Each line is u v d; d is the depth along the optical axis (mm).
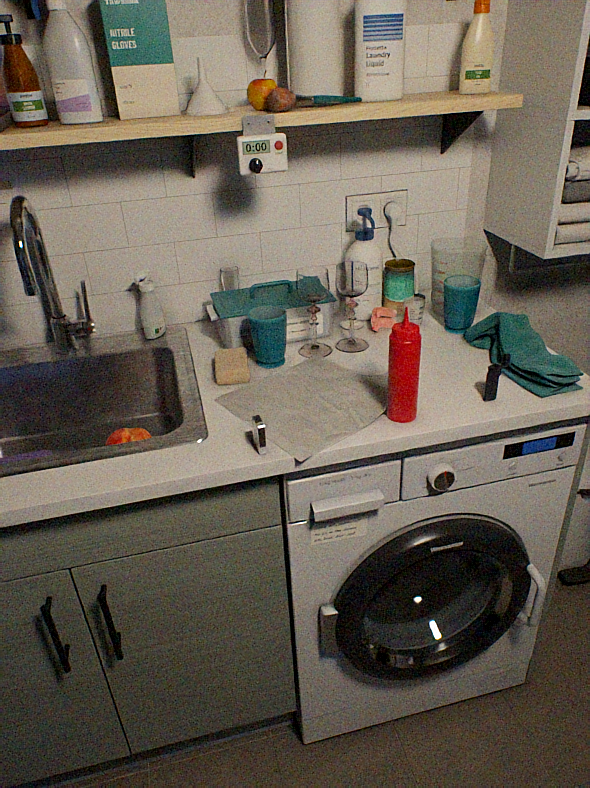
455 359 1244
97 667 1162
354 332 1381
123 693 1216
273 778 1407
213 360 1293
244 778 1410
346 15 1241
